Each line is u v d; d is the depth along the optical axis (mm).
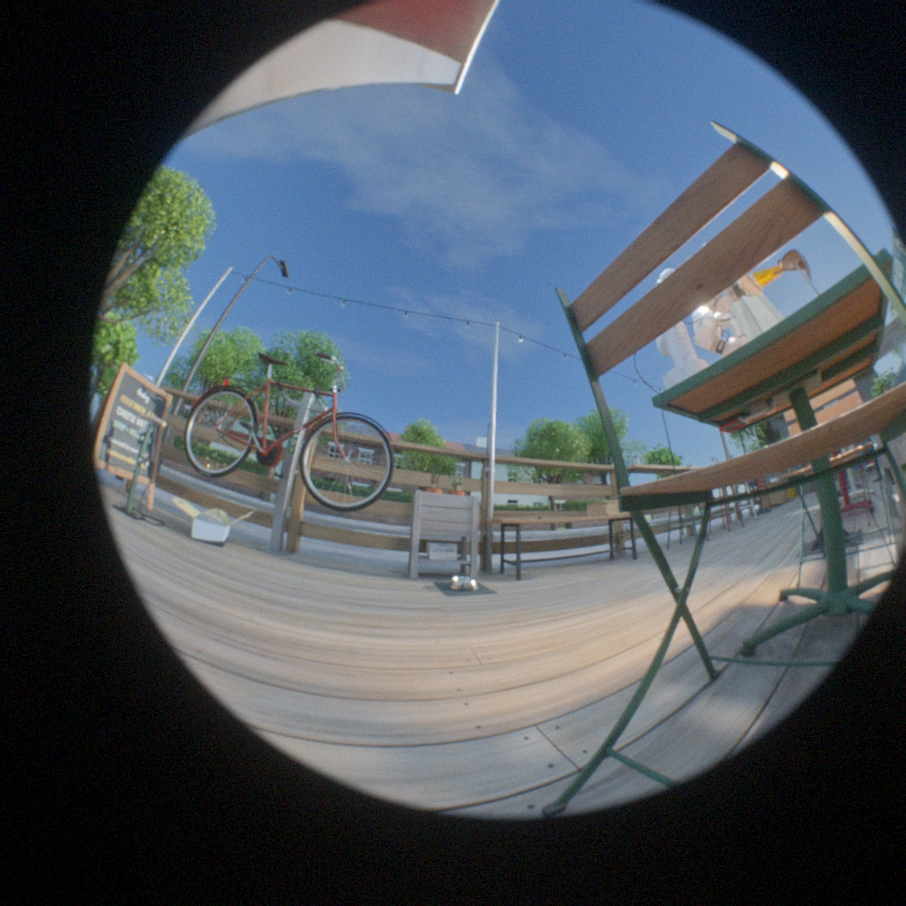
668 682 317
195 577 415
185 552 537
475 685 394
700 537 371
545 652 571
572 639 644
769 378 540
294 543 1412
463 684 394
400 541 1806
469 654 550
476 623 803
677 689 283
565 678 419
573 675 429
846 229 93
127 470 581
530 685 398
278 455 1389
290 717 147
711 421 802
